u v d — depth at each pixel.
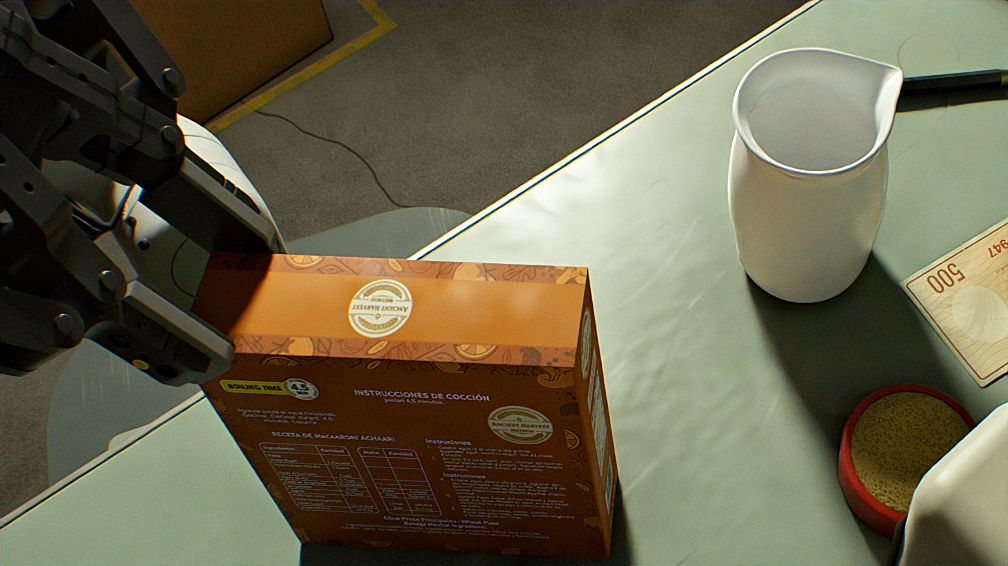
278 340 0.357
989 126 0.581
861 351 0.509
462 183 1.579
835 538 0.461
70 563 0.457
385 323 0.360
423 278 0.370
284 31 1.655
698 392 0.498
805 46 0.613
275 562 0.457
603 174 0.565
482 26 1.747
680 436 0.486
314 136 1.627
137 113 0.341
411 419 0.380
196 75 1.586
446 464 0.403
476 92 1.672
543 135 1.626
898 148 0.573
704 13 1.759
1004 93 0.593
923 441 0.463
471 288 0.367
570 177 0.564
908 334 0.513
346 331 0.359
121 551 0.460
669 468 0.478
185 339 0.339
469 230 0.547
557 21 1.752
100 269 0.317
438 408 0.374
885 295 0.525
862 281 0.529
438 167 1.595
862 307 0.521
